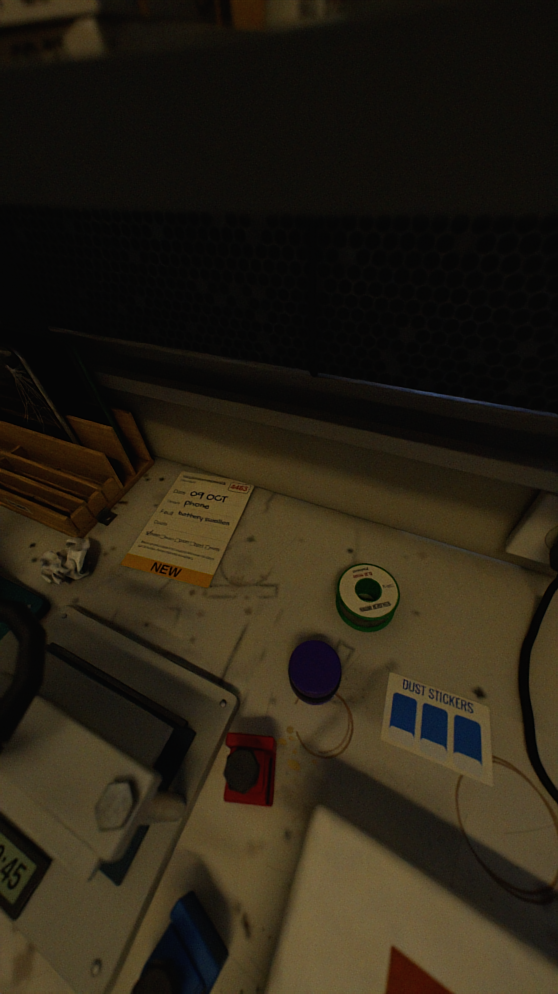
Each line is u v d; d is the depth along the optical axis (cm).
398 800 24.9
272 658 31.7
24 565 40.3
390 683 29.6
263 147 7.7
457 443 28.5
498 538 34.4
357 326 30.4
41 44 11.8
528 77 5.8
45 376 42.8
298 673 27.7
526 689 28.3
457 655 30.8
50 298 44.1
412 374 31.3
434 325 27.8
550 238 22.0
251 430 38.7
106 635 32.7
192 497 45.3
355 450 34.4
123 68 7.9
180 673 30.1
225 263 31.5
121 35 11.2
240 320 34.8
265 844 24.0
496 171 6.5
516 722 27.4
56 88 8.7
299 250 28.2
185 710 28.2
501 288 24.5
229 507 43.7
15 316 39.3
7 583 37.5
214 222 29.5
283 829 24.4
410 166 6.9
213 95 7.5
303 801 25.2
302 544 39.6
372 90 6.5
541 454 30.8
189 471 48.7
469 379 29.5
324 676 27.4
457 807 24.5
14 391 42.3
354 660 31.1
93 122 8.9
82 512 41.1
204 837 24.4
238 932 21.8
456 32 5.8
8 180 11.0
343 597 32.0
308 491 41.8
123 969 21.4
